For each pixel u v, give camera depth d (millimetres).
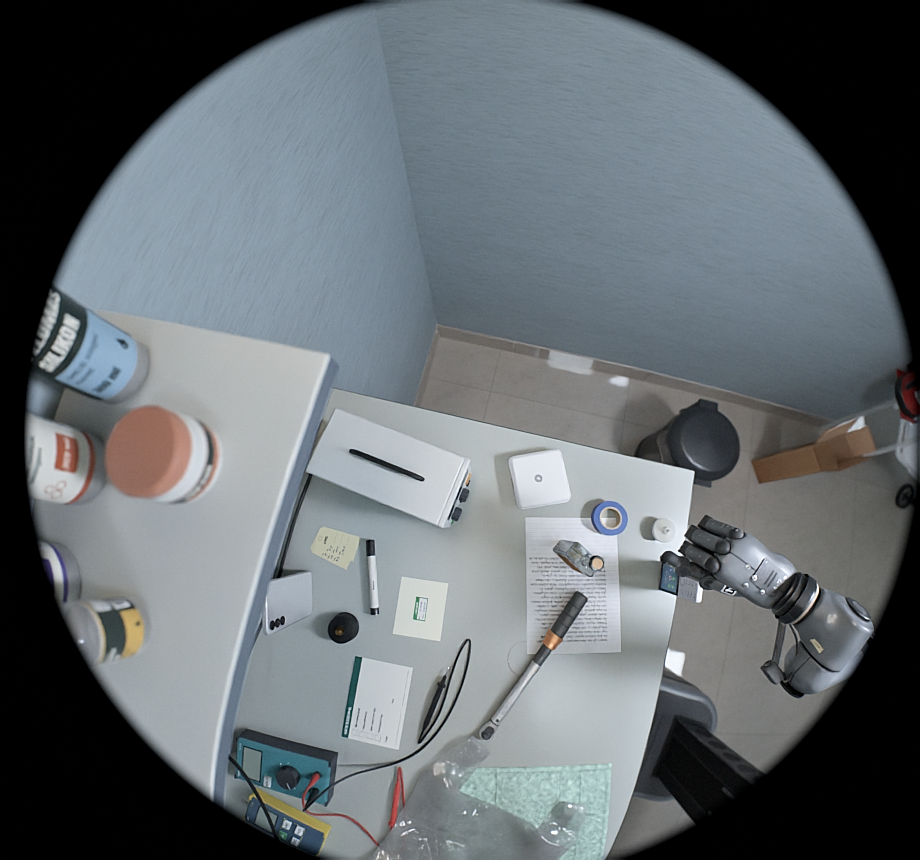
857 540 1535
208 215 397
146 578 246
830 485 1596
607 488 722
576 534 704
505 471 732
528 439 746
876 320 920
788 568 418
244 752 585
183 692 229
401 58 642
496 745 624
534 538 703
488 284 1318
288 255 567
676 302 1157
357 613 678
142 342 288
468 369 1743
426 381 1715
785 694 1397
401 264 1072
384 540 707
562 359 1706
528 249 1106
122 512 257
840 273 833
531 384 1723
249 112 398
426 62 644
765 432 1657
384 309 1029
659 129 668
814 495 1588
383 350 1096
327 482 732
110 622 201
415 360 1471
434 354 1751
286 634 670
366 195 760
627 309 1260
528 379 1728
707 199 786
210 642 237
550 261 1132
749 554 422
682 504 713
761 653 1445
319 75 493
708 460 1238
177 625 239
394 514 717
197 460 240
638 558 693
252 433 269
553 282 1224
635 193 830
